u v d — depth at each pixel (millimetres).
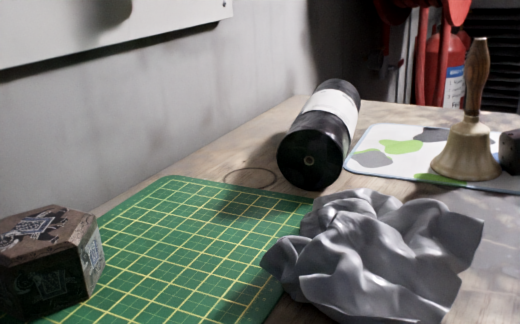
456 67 1739
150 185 600
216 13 675
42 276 370
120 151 584
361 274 344
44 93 482
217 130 758
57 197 515
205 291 400
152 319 371
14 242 380
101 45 509
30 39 438
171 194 573
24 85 462
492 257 426
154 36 604
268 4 834
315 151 543
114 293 404
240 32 772
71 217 413
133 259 449
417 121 777
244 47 789
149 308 384
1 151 452
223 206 537
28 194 483
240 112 809
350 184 578
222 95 755
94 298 399
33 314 376
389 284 346
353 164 627
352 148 684
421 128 739
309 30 993
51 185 506
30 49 440
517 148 544
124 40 536
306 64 1006
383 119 796
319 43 1047
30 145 478
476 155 562
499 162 607
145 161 626
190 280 415
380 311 341
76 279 386
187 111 685
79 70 514
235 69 776
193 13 632
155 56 611
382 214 437
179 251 458
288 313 374
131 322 370
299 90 996
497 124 742
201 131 722
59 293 382
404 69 1730
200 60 693
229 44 750
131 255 456
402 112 824
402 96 1767
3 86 444
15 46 427
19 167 471
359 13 1233
